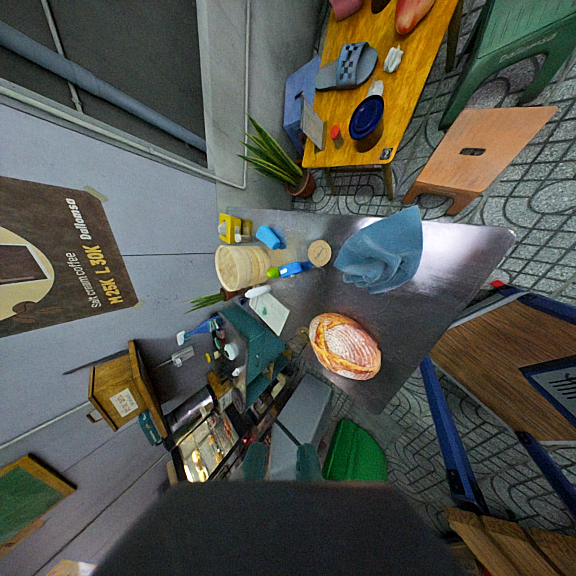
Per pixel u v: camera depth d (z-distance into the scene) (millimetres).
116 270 586
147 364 814
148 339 772
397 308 344
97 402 528
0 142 353
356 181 944
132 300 660
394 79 418
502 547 241
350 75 471
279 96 866
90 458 756
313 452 67
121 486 962
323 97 546
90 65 770
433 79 657
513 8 388
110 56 803
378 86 415
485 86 579
